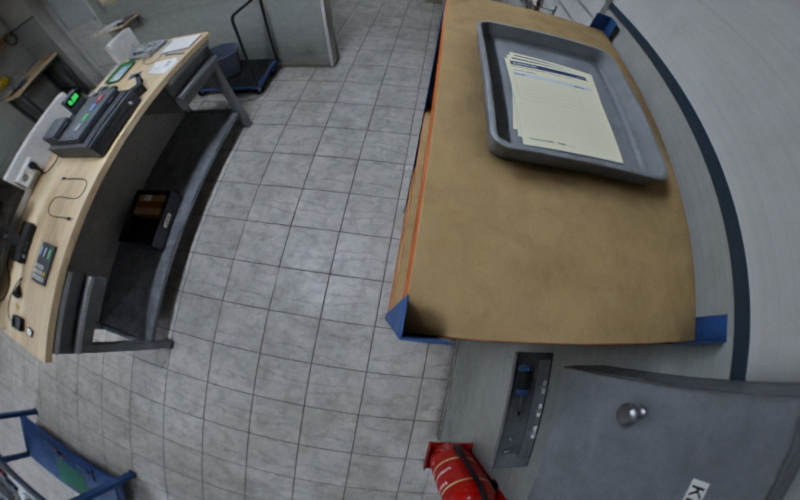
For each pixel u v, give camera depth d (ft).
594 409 1.101
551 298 0.915
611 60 1.234
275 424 4.644
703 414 0.532
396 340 5.293
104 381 4.580
